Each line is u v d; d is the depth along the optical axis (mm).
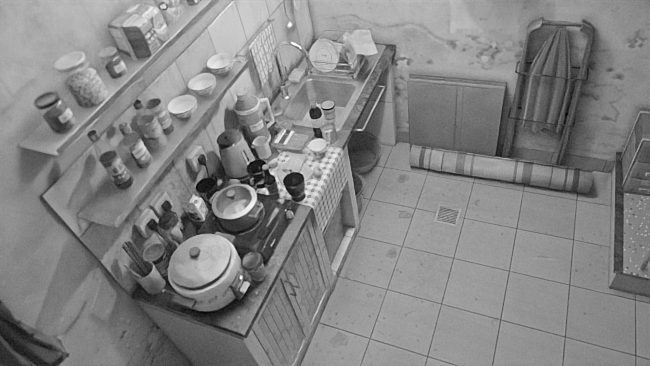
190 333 2012
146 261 1891
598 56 2475
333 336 2534
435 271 2701
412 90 2982
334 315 2616
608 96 2613
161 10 1701
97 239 1722
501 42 2621
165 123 1808
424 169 3242
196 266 1716
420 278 2686
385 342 2466
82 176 1613
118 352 1940
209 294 1710
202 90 1929
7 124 1357
